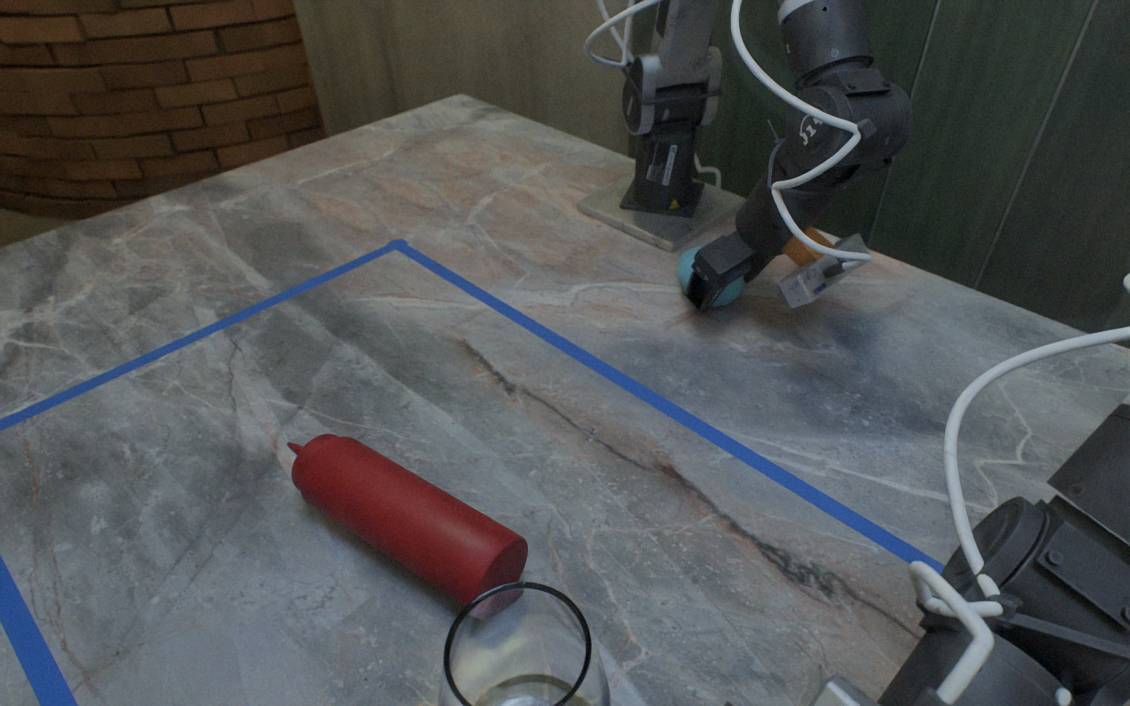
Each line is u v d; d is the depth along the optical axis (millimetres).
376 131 1063
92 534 508
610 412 606
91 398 616
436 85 1540
